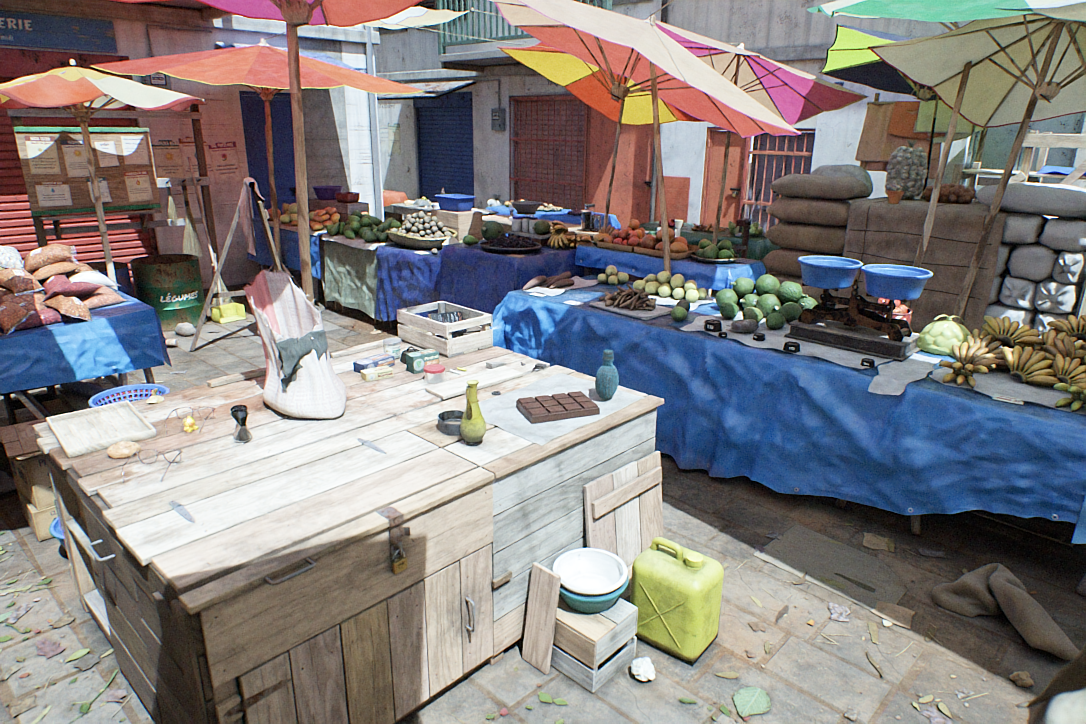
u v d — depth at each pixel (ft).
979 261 15.208
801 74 20.278
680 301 13.869
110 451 7.480
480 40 34.450
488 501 7.382
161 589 5.745
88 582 8.867
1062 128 22.558
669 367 12.637
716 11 29.131
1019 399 9.691
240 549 5.940
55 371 11.330
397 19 17.542
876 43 20.693
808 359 11.290
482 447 7.886
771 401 11.586
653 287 15.339
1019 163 23.506
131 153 20.753
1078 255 14.793
